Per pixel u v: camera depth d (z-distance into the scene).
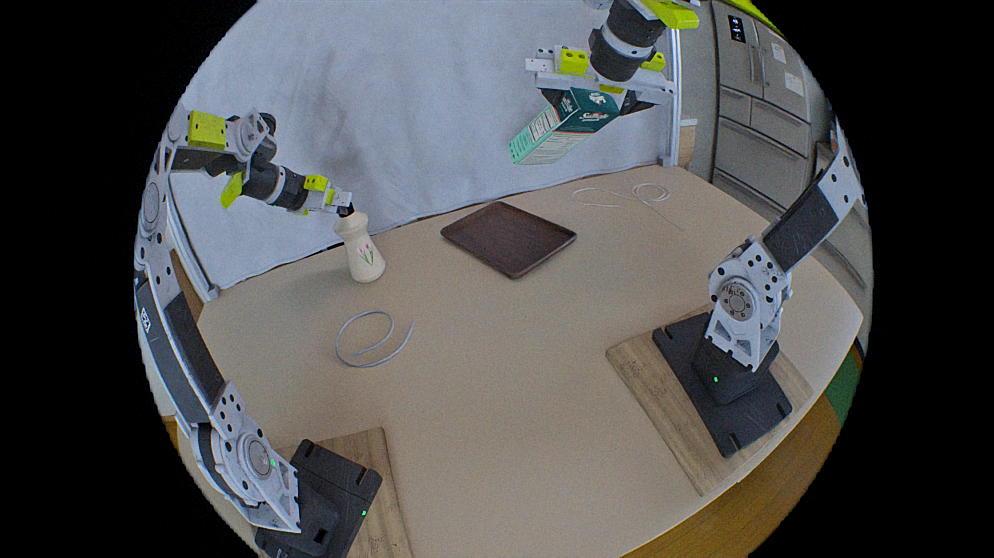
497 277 0.636
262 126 0.377
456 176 0.817
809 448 0.832
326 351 0.537
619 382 0.438
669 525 0.278
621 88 0.372
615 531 0.288
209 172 0.313
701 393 0.377
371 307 0.612
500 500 0.337
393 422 0.428
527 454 0.378
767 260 0.256
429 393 0.460
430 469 0.373
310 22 0.493
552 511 0.320
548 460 0.369
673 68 0.765
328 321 0.595
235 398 0.227
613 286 0.582
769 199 1.532
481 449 0.389
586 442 0.380
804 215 0.206
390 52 0.608
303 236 0.761
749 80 1.310
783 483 0.779
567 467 0.359
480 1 0.590
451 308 0.587
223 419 0.197
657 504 0.302
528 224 0.756
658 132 0.912
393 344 0.537
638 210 0.764
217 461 0.180
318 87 0.590
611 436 0.380
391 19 0.561
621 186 0.865
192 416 0.187
